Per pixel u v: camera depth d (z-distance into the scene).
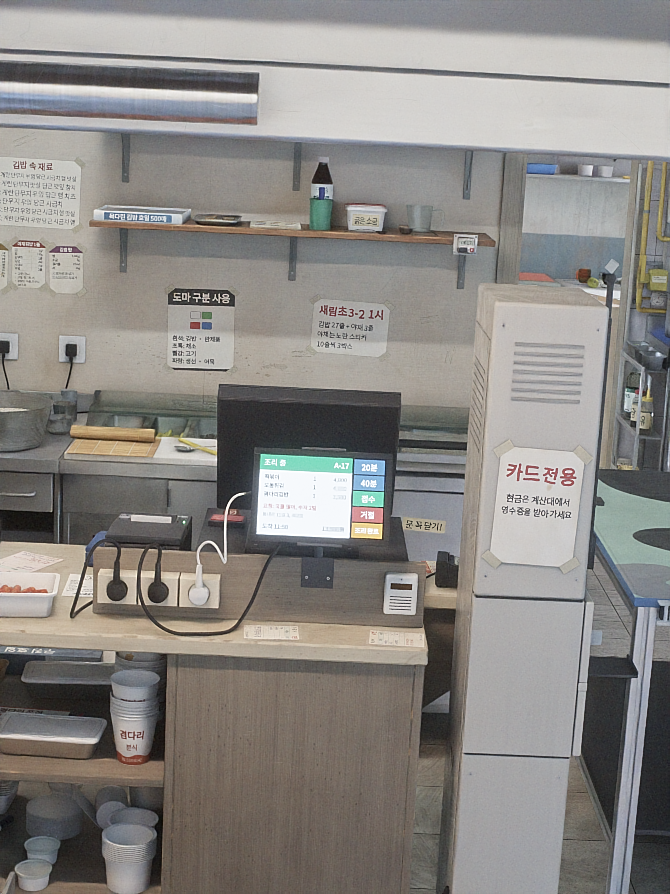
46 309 4.981
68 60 0.701
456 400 5.052
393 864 2.937
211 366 5.022
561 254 10.049
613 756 4.091
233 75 0.648
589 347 2.735
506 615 2.835
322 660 2.842
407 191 4.913
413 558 4.450
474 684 2.862
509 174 4.890
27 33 0.716
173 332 4.998
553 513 2.794
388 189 4.911
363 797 2.909
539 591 2.826
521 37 0.718
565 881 3.899
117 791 3.290
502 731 2.882
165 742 2.884
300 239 4.942
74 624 2.872
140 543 2.981
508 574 2.819
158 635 2.838
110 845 2.975
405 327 5.002
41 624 2.862
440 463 4.461
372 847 2.930
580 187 9.961
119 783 2.904
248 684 2.861
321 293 4.977
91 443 4.490
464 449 4.350
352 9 0.717
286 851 2.930
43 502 4.408
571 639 2.846
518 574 2.820
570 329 2.728
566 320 2.725
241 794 2.906
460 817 2.917
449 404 5.055
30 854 3.084
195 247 4.944
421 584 2.934
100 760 2.969
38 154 4.880
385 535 2.841
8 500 4.406
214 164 4.891
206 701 2.867
